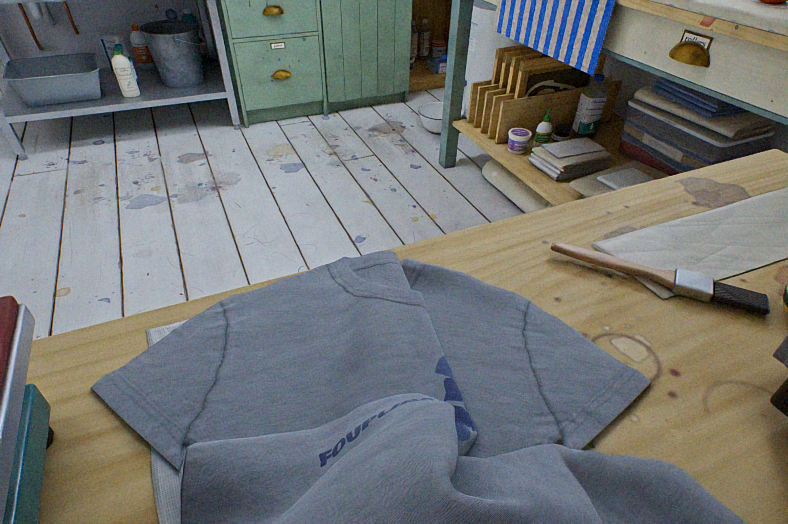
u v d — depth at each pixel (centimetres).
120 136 249.5
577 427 37.4
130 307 157.1
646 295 49.4
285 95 258.0
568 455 33.8
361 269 50.0
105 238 184.5
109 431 37.1
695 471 35.4
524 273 51.7
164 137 249.8
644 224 59.0
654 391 40.6
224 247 181.6
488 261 53.2
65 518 32.4
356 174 224.7
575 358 42.5
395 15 256.8
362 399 37.4
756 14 95.3
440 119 248.7
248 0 226.3
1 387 25.6
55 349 43.1
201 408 38.1
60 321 152.1
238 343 43.1
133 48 259.0
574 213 60.7
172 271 170.8
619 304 48.4
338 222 195.1
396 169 229.0
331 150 242.6
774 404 38.0
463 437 35.3
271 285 49.1
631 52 124.4
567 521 21.5
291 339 43.6
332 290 48.5
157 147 241.4
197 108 278.5
